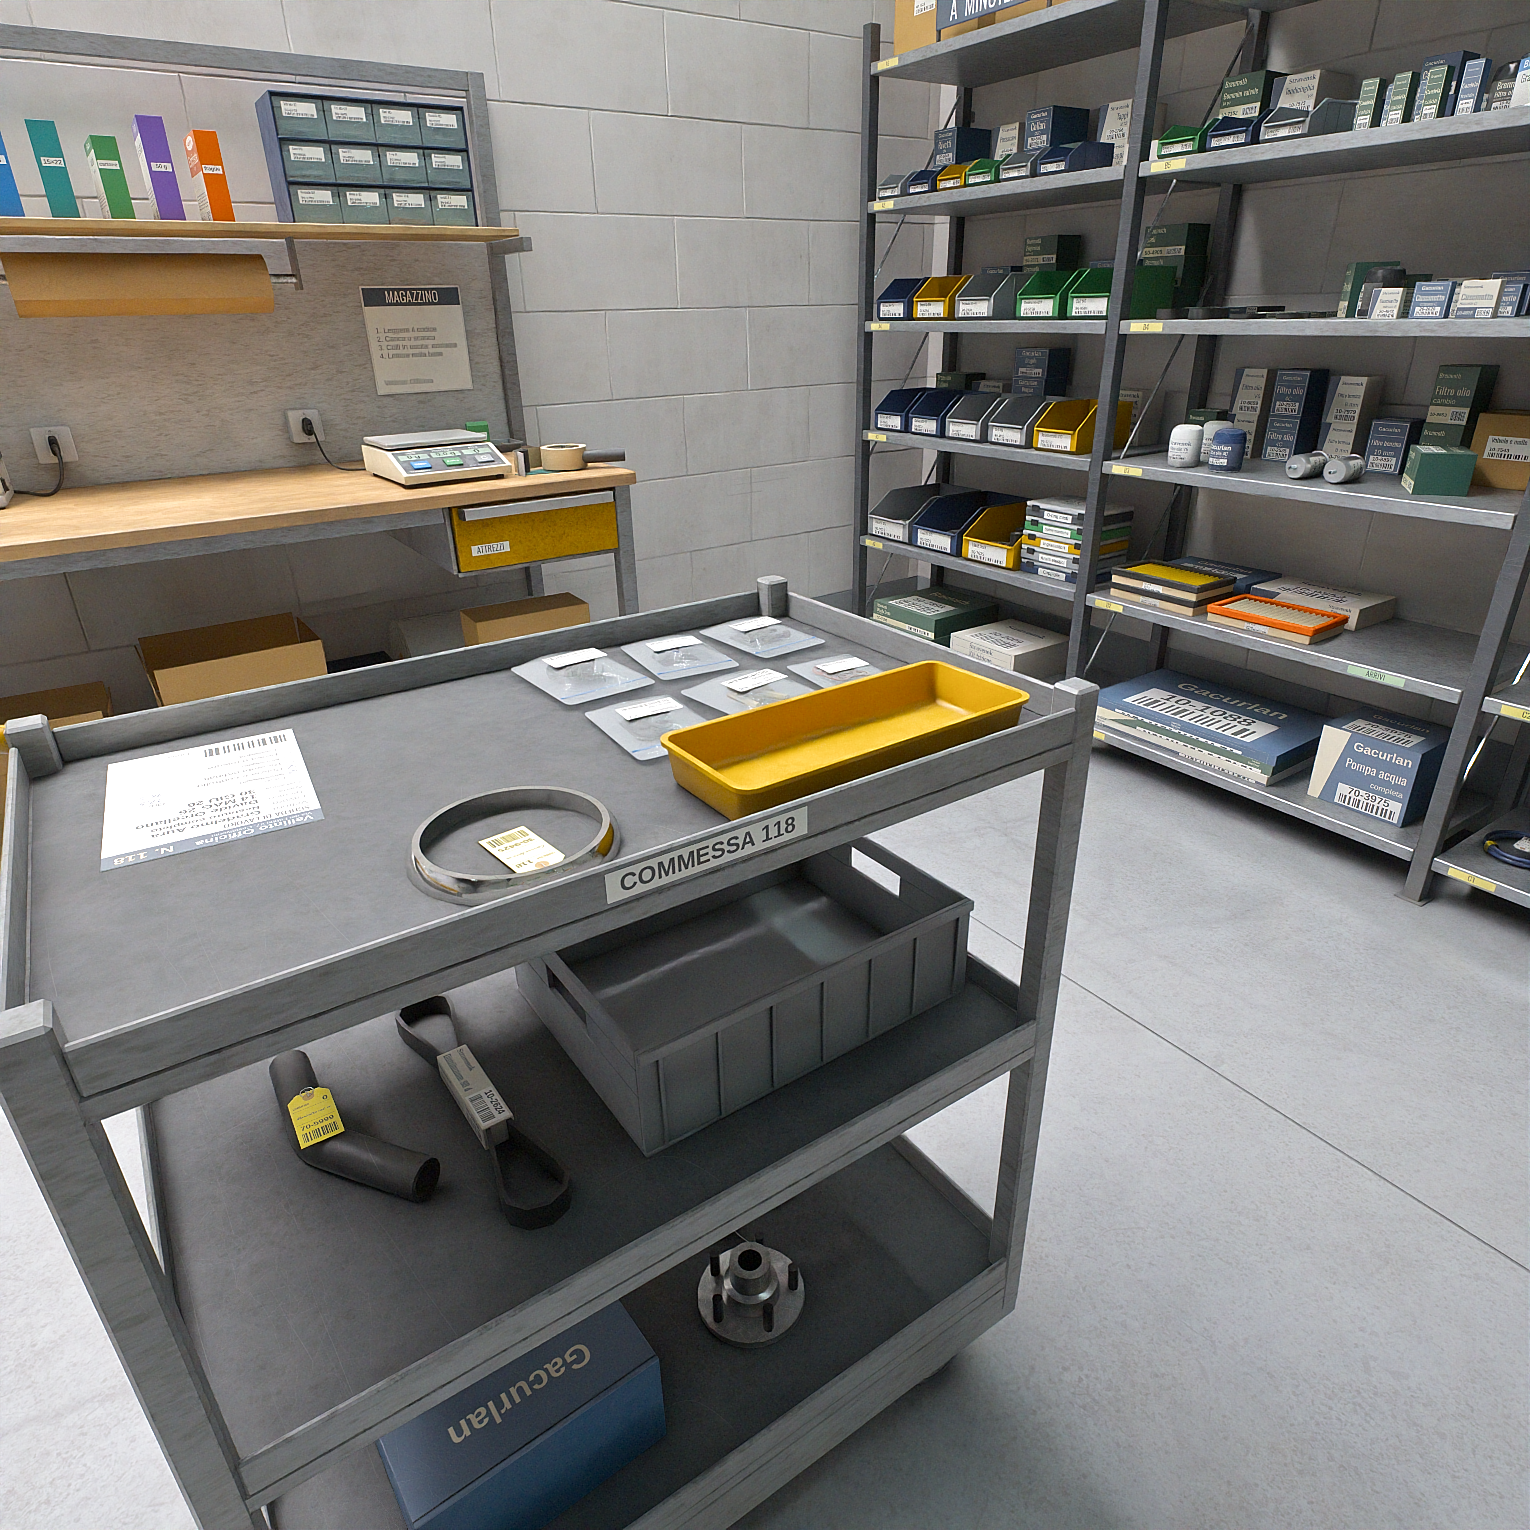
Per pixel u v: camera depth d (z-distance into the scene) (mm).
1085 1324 1314
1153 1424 1195
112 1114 499
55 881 675
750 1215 831
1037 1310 1333
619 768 822
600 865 620
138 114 2160
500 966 601
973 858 2421
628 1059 844
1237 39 2469
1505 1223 1442
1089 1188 1515
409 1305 750
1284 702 2810
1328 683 2691
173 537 1856
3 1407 1244
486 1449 872
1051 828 903
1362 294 2064
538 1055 1000
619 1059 864
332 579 2716
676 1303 1127
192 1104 948
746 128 2934
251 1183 860
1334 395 2358
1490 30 2061
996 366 3360
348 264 2454
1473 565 2333
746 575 3488
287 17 2246
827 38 2978
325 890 657
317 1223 820
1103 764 2894
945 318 2961
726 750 819
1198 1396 1225
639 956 1139
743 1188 811
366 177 2257
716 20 2779
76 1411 1237
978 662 961
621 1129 907
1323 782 2392
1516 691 2009
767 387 3276
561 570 3087
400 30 2374
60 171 1941
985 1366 1265
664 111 2784
